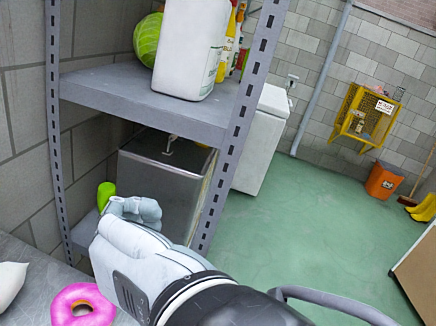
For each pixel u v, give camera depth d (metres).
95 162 0.868
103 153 0.905
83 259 0.976
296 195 2.628
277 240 1.959
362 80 2.857
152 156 0.654
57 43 0.459
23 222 0.580
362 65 2.779
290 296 0.104
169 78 0.541
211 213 0.565
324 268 1.796
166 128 0.498
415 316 1.539
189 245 0.884
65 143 0.670
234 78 0.980
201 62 0.519
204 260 0.144
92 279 0.423
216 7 0.463
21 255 0.413
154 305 0.116
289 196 2.576
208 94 0.660
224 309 0.094
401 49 2.575
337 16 2.601
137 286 0.136
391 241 2.303
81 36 0.576
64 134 0.653
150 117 0.494
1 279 0.310
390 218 2.711
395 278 1.844
